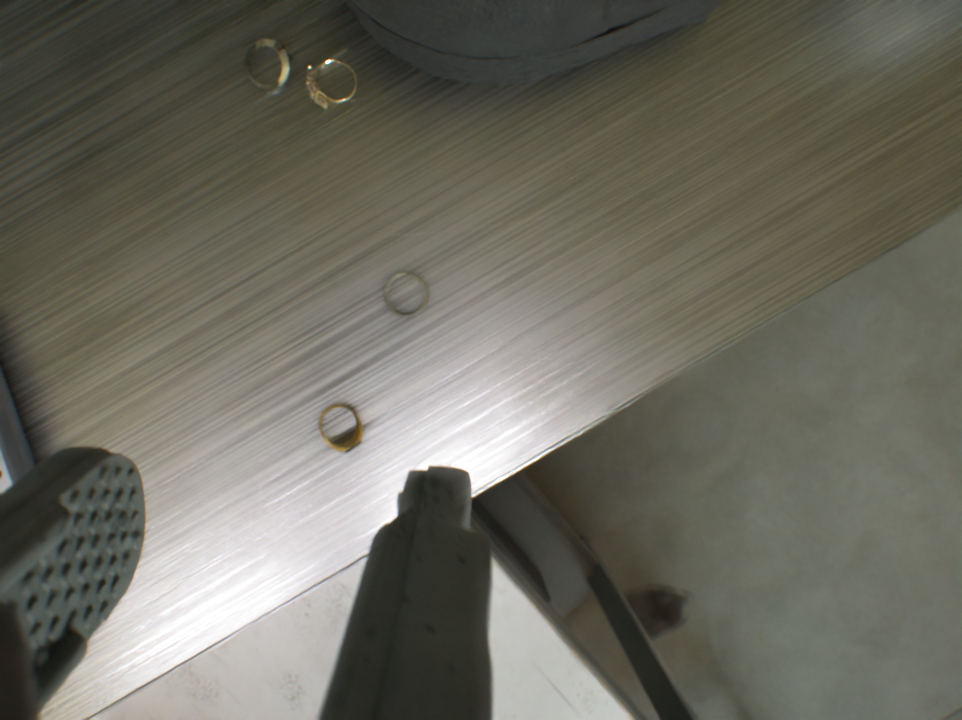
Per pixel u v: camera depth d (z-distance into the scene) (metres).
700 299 0.351
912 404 1.313
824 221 0.351
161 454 0.338
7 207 0.319
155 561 0.344
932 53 0.345
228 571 0.348
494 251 0.339
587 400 0.352
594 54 0.315
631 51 0.333
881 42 0.342
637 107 0.336
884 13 0.341
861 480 1.323
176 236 0.326
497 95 0.330
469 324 0.343
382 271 0.336
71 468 0.112
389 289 0.337
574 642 0.506
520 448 0.352
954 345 1.305
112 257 0.325
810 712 1.374
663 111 0.338
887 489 1.330
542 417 0.351
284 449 0.343
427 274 0.338
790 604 1.343
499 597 0.467
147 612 0.347
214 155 0.323
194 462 0.340
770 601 1.338
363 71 0.324
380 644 0.076
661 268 0.347
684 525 1.305
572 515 1.285
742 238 0.349
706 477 1.297
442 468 0.119
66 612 0.108
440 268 0.338
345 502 0.348
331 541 0.350
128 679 0.350
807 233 0.351
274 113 0.323
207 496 0.342
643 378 0.353
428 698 0.068
